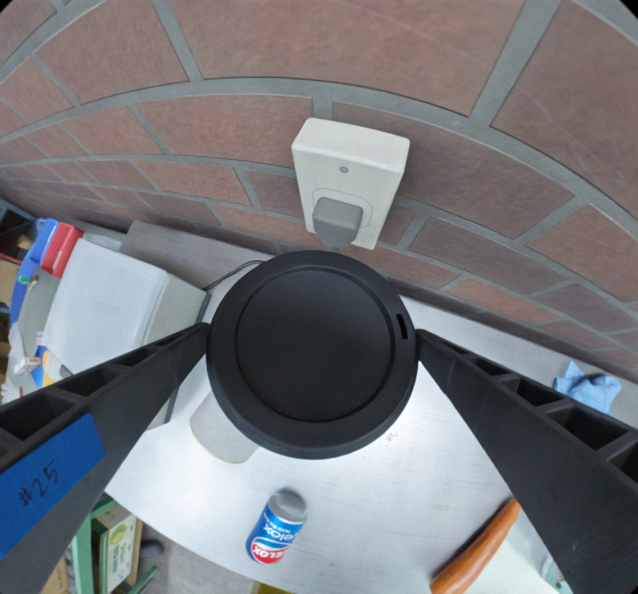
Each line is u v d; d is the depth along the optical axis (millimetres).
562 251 151
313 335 83
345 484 311
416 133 124
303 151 133
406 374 76
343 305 89
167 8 65
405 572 261
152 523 300
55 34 61
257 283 87
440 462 307
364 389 78
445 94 91
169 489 317
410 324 84
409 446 318
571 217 117
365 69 94
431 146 129
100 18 61
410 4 54
